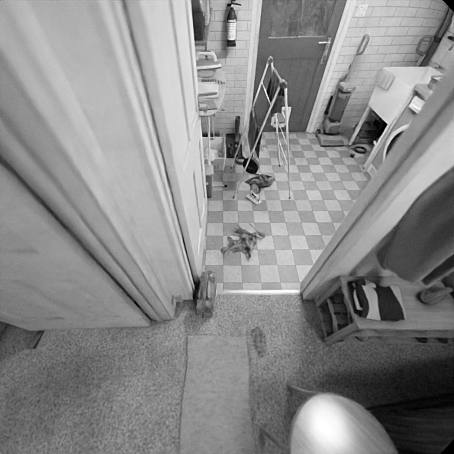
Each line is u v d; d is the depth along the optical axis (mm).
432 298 1084
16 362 1396
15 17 382
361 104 2799
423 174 702
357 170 2552
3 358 1411
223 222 2090
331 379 1306
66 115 481
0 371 1367
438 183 724
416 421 881
